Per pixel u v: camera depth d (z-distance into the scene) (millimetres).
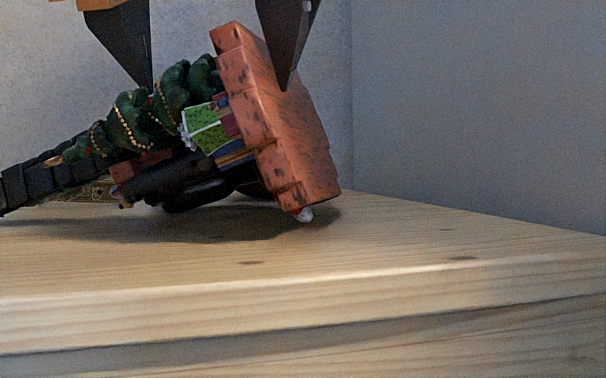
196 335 311
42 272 337
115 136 442
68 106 716
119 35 464
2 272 336
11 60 695
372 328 347
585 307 386
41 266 351
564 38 481
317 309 327
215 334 314
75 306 294
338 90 803
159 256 377
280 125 411
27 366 299
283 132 411
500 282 356
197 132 407
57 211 584
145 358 315
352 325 344
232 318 315
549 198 505
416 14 658
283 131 412
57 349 293
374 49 736
